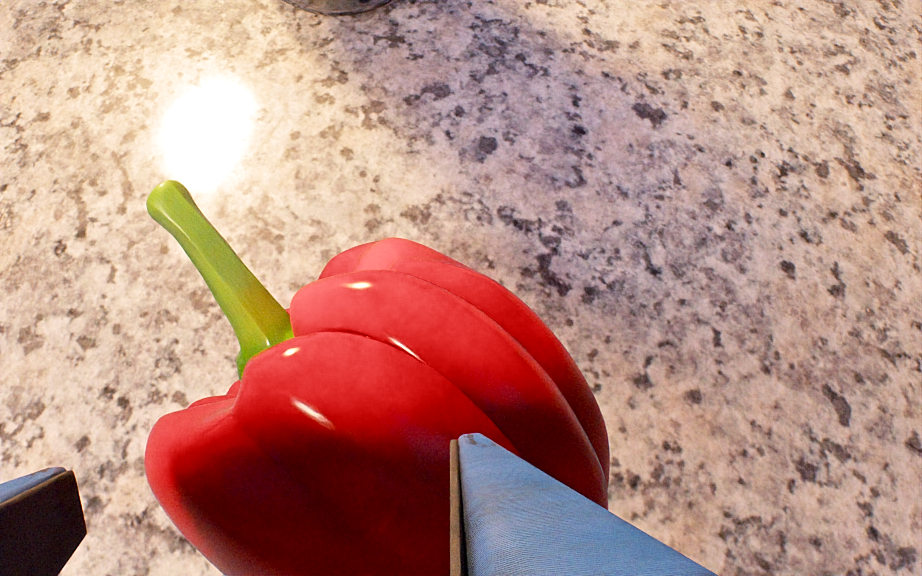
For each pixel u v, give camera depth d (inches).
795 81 10.62
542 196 9.58
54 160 9.80
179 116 10.15
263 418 4.89
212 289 5.98
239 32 10.92
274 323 6.12
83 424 8.11
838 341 8.69
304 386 4.84
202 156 9.83
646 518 7.73
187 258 9.11
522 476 3.07
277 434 4.88
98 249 9.16
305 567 5.05
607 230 9.36
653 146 9.99
